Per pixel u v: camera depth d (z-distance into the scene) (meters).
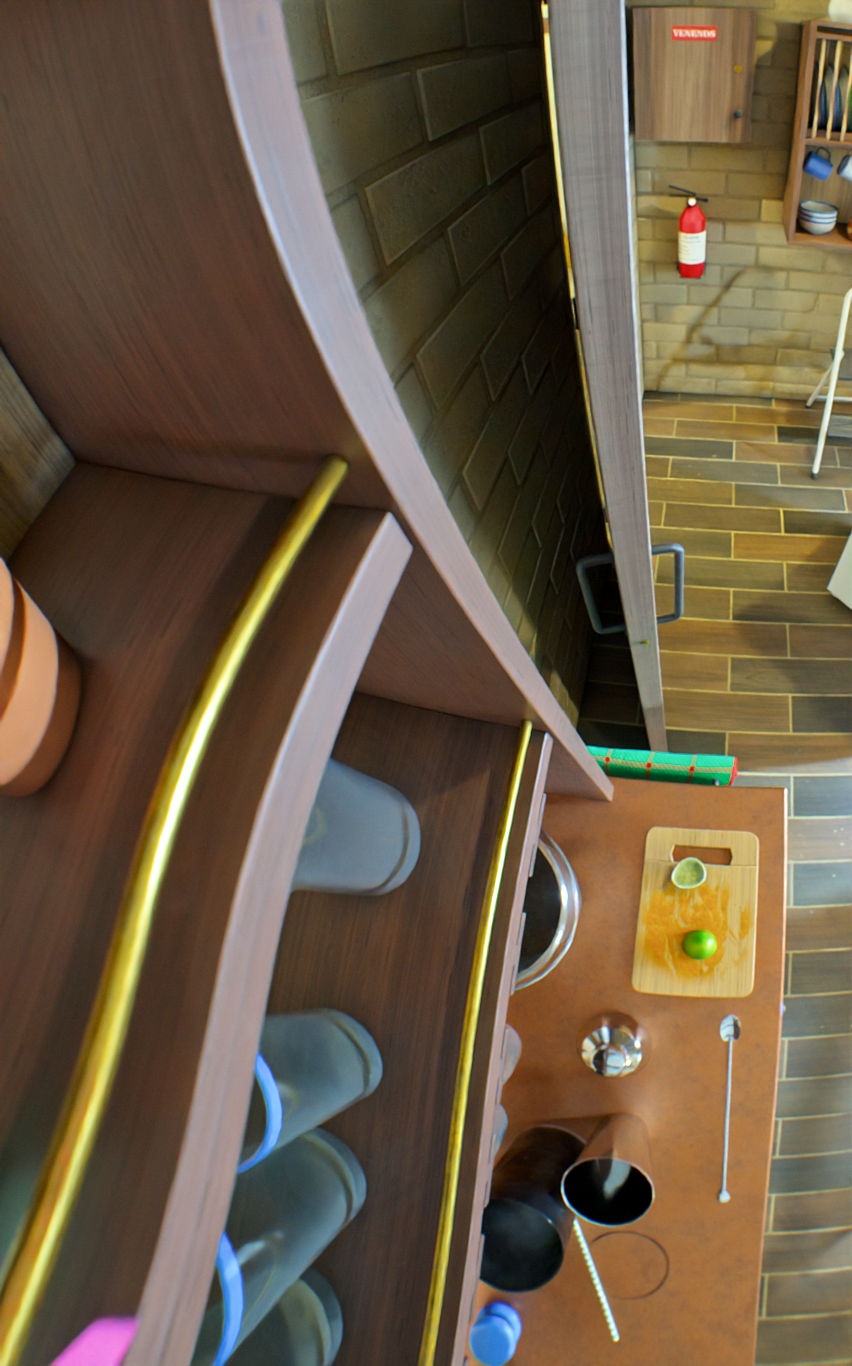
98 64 0.051
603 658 1.670
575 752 0.402
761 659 1.674
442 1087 0.144
